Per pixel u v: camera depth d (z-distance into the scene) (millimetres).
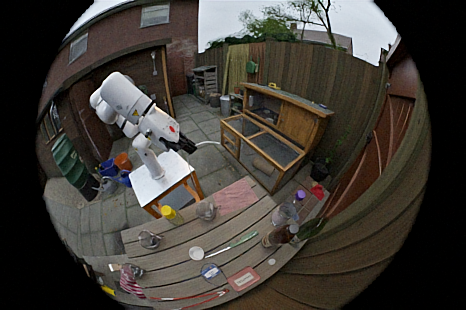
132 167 1613
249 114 1938
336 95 1146
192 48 4079
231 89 3102
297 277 190
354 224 199
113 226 764
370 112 781
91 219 638
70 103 513
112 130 2007
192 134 2421
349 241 146
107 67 1251
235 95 2557
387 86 308
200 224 503
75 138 797
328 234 310
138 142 528
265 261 353
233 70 2734
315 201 1105
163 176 724
